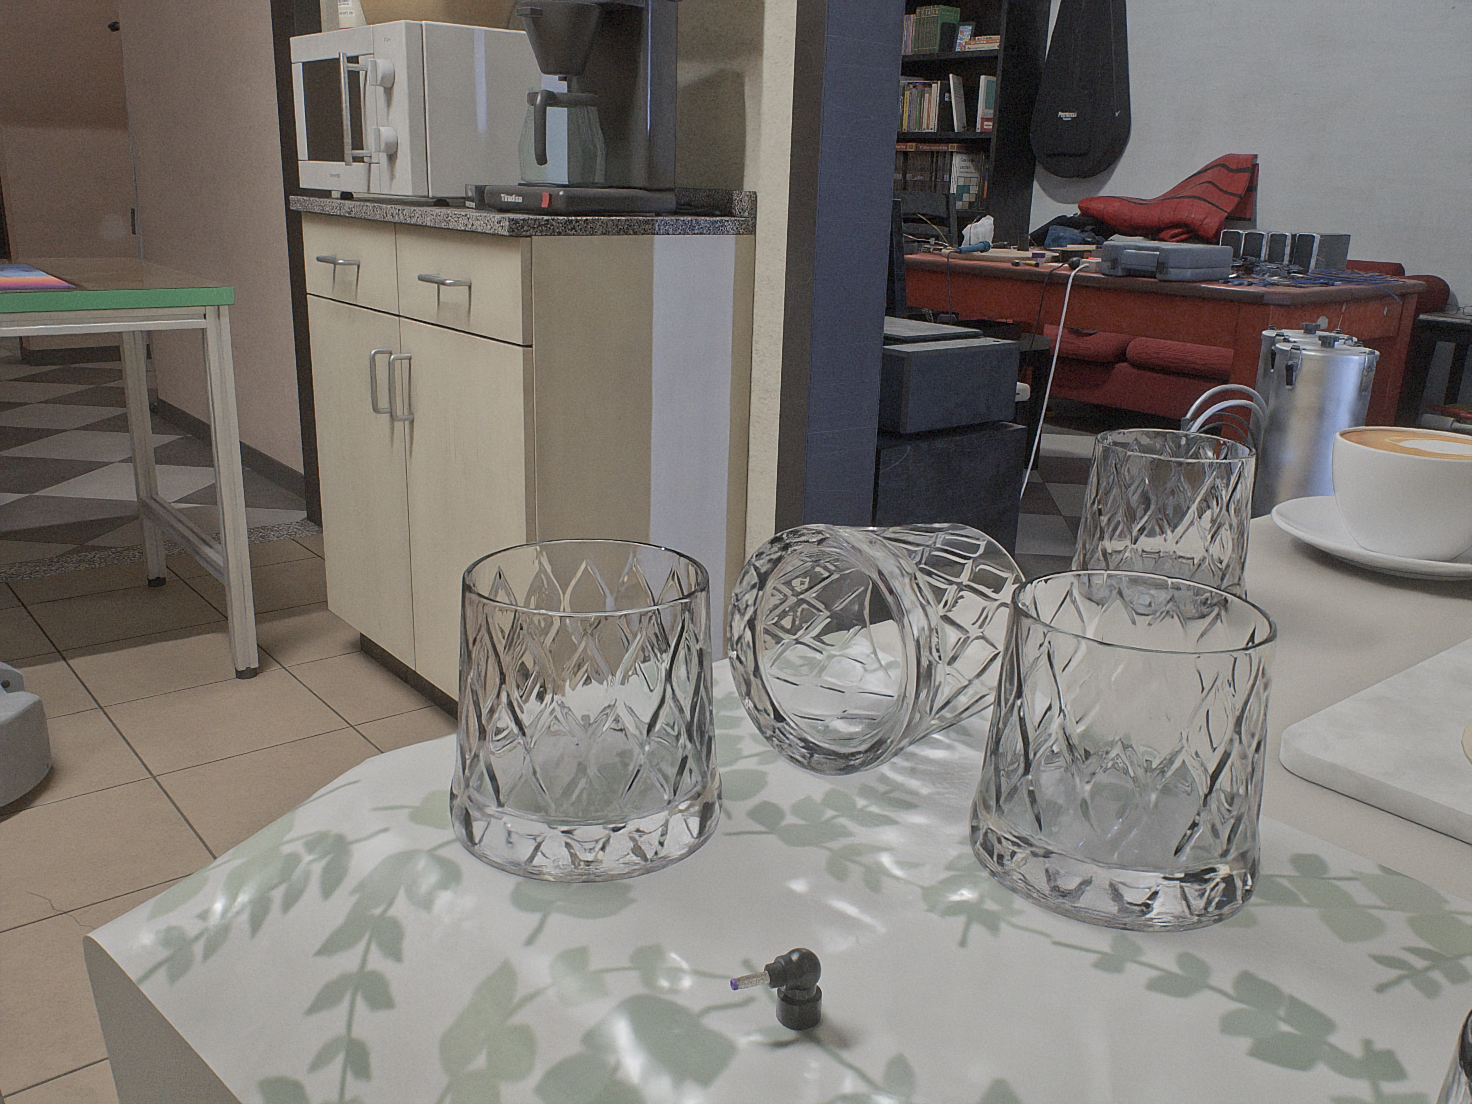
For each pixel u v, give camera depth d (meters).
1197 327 3.106
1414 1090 0.301
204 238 4.039
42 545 3.184
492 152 1.992
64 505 3.548
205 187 3.950
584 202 1.753
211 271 4.037
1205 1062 0.308
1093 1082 0.300
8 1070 1.368
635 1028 0.309
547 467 1.811
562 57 1.747
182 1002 0.374
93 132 5.721
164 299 2.143
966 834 0.410
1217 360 4.496
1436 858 0.408
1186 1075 0.303
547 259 1.728
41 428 4.515
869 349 1.971
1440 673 0.536
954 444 2.158
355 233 2.111
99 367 5.826
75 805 1.926
